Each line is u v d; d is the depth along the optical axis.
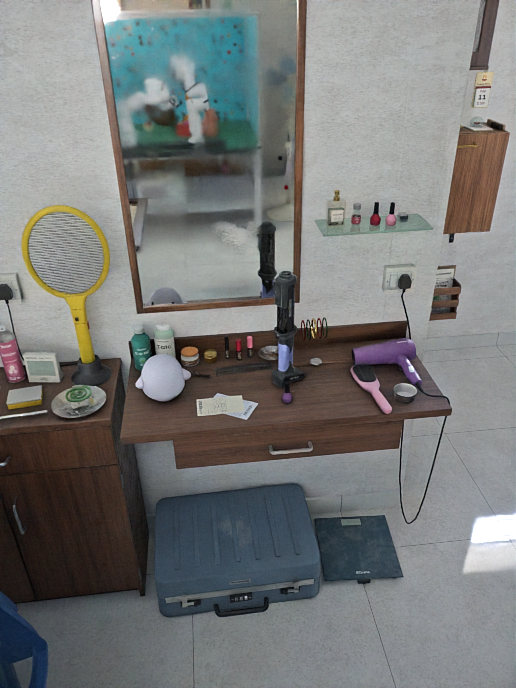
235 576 1.844
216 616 1.921
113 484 1.682
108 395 1.648
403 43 1.448
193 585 1.839
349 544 2.133
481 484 2.415
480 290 3.163
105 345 1.796
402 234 1.718
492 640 1.836
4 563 1.798
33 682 1.137
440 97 1.526
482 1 2.420
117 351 1.812
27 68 1.381
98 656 1.813
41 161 1.493
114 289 1.701
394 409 1.569
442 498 2.351
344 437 1.584
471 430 2.713
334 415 1.551
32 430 1.543
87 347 1.662
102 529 1.771
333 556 2.089
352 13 1.401
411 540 2.173
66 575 1.860
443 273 3.047
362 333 1.865
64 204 1.556
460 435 2.684
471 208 2.646
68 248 1.621
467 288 3.147
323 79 1.470
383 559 2.074
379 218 1.595
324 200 1.635
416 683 1.726
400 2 1.401
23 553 1.785
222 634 1.867
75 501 1.699
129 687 1.730
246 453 1.572
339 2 1.385
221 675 1.755
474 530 2.209
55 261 1.636
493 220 2.954
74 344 1.781
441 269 3.040
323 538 2.158
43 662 1.183
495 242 3.021
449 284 3.074
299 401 1.607
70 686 1.736
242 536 1.965
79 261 1.543
